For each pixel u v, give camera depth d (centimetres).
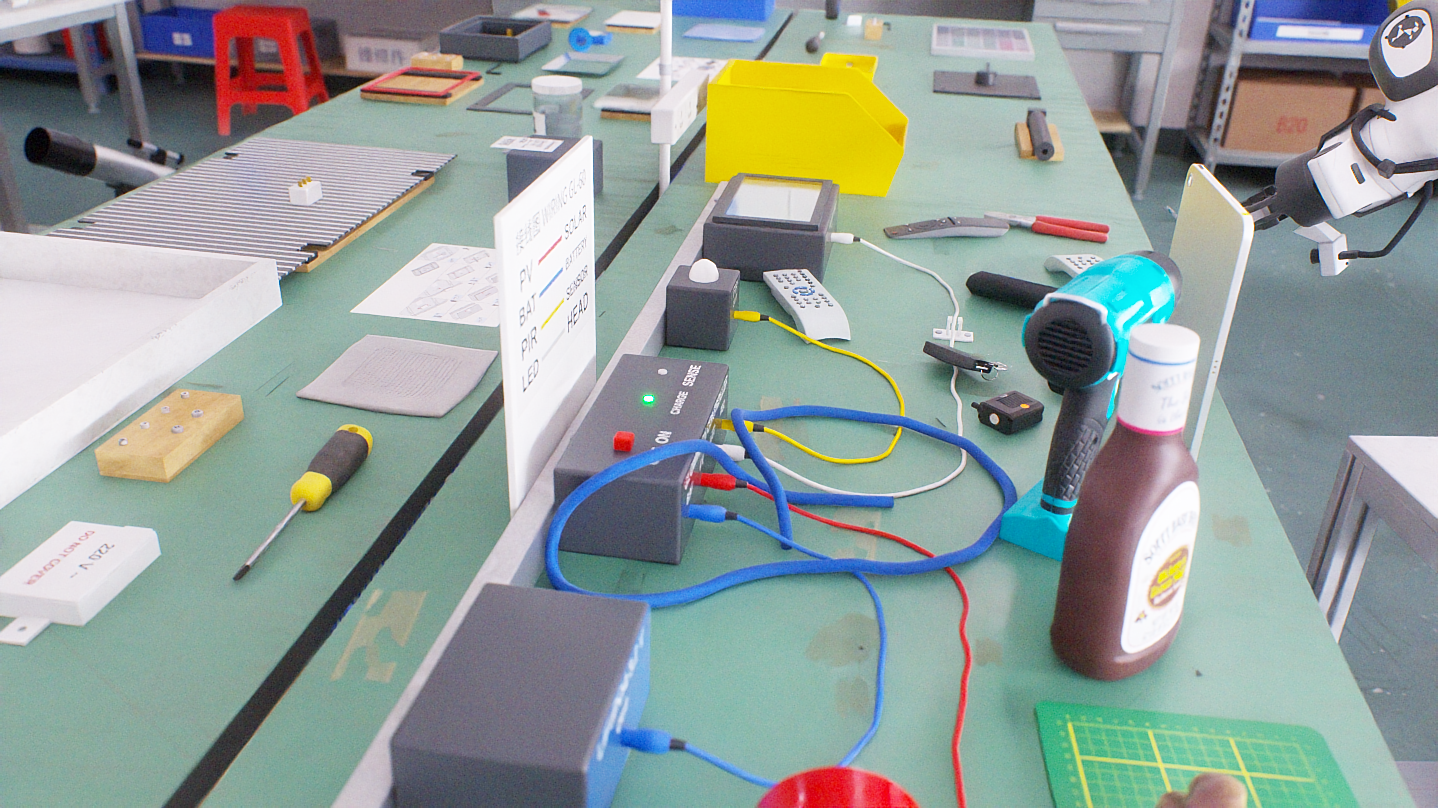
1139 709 78.9
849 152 178.6
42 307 130.7
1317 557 144.5
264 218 154.6
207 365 120.1
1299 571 94.1
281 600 86.0
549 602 74.4
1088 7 429.1
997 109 236.2
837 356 127.6
